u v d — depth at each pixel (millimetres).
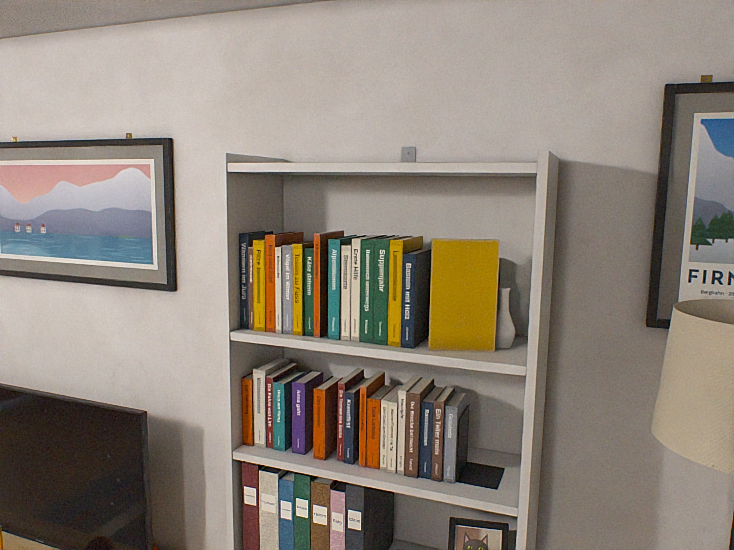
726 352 1005
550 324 1576
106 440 1905
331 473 1511
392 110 1659
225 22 1813
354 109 1699
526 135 1538
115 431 1886
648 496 1540
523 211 1539
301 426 1592
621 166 1466
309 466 1535
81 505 1986
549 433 1613
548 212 1303
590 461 1583
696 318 1055
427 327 1540
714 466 1019
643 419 1521
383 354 1418
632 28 1419
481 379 1635
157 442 2123
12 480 2098
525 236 1545
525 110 1531
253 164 1481
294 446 1608
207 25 1837
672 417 1097
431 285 1393
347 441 1544
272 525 1628
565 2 1465
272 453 1606
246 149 1842
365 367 1758
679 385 1085
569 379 1576
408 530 1775
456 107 1594
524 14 1503
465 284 1391
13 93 2166
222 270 1548
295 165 1439
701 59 1375
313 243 1563
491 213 1569
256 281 1563
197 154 1909
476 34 1552
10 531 2140
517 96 1534
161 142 1925
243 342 1633
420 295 1459
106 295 2123
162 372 2074
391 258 1422
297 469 1547
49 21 1922
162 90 1927
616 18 1429
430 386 1540
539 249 1254
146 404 2119
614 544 1587
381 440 1510
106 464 1919
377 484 1467
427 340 1511
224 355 1580
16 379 2351
